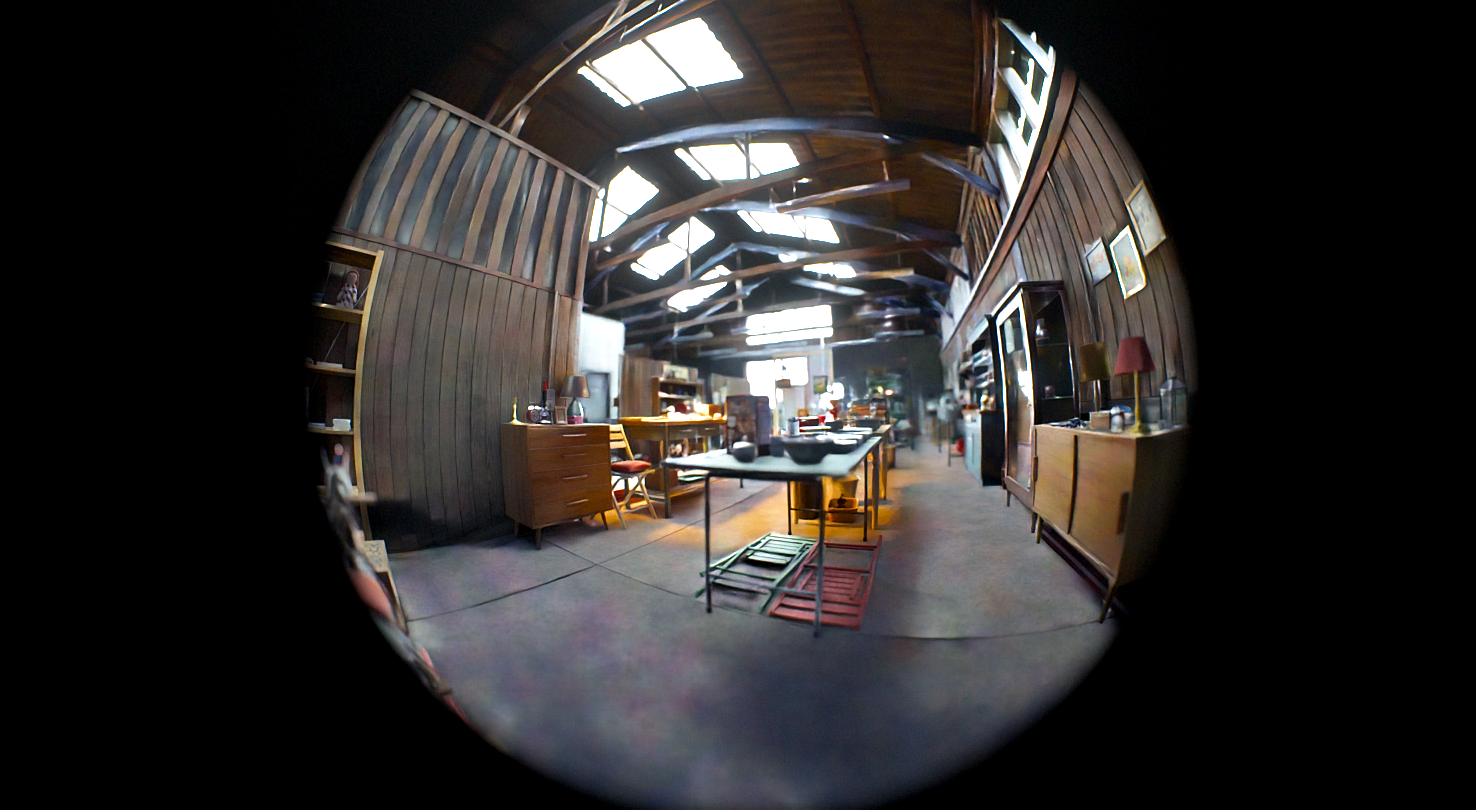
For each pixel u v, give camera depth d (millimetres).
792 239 8824
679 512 3065
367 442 1169
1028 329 1885
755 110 3962
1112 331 1206
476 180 1836
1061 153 1260
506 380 2178
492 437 2036
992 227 3314
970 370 5414
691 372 7735
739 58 2930
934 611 1189
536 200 2361
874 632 1122
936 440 7430
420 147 1296
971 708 570
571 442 2213
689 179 6909
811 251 9284
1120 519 684
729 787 430
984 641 880
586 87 3833
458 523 1680
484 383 2009
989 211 3164
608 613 1274
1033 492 1686
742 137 4726
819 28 2216
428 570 1191
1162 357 764
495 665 723
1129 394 1067
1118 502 711
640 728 624
